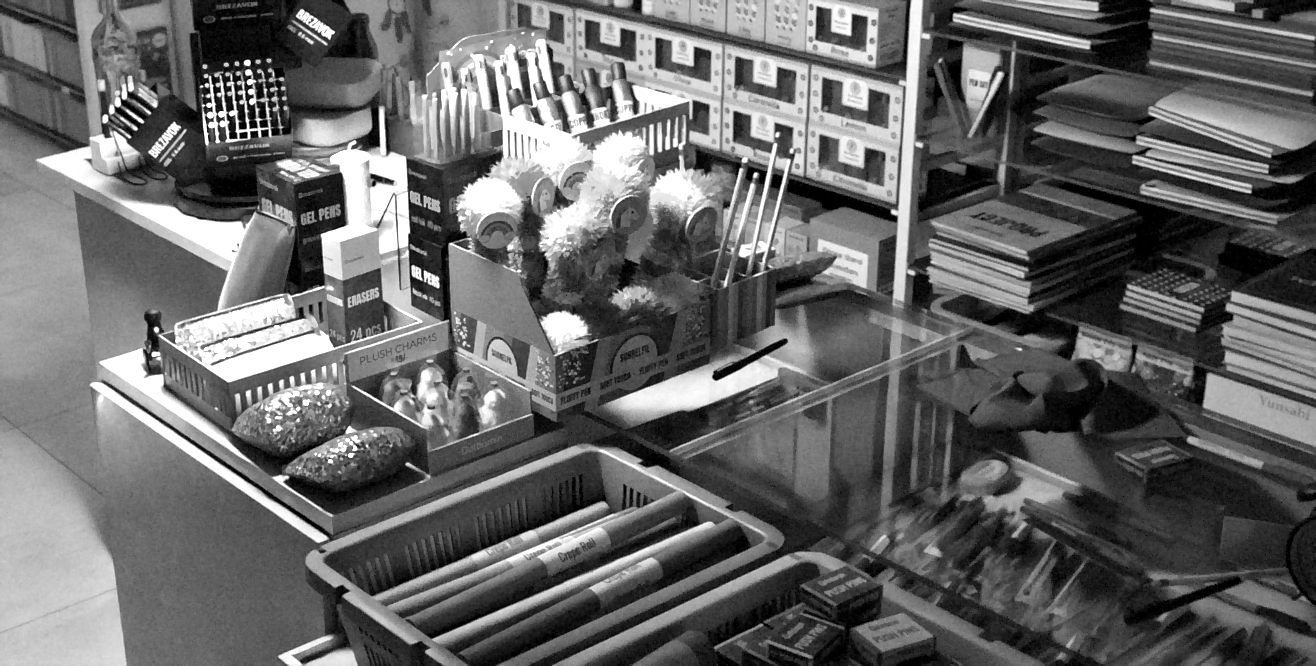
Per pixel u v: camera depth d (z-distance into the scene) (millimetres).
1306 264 2949
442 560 2067
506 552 2074
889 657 1728
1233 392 2937
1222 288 3103
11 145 6374
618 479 2142
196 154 2914
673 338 2265
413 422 2148
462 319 2297
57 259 5305
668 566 1925
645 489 2106
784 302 2427
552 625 1837
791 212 3796
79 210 3297
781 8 3516
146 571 2527
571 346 2174
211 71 2876
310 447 2207
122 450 2480
